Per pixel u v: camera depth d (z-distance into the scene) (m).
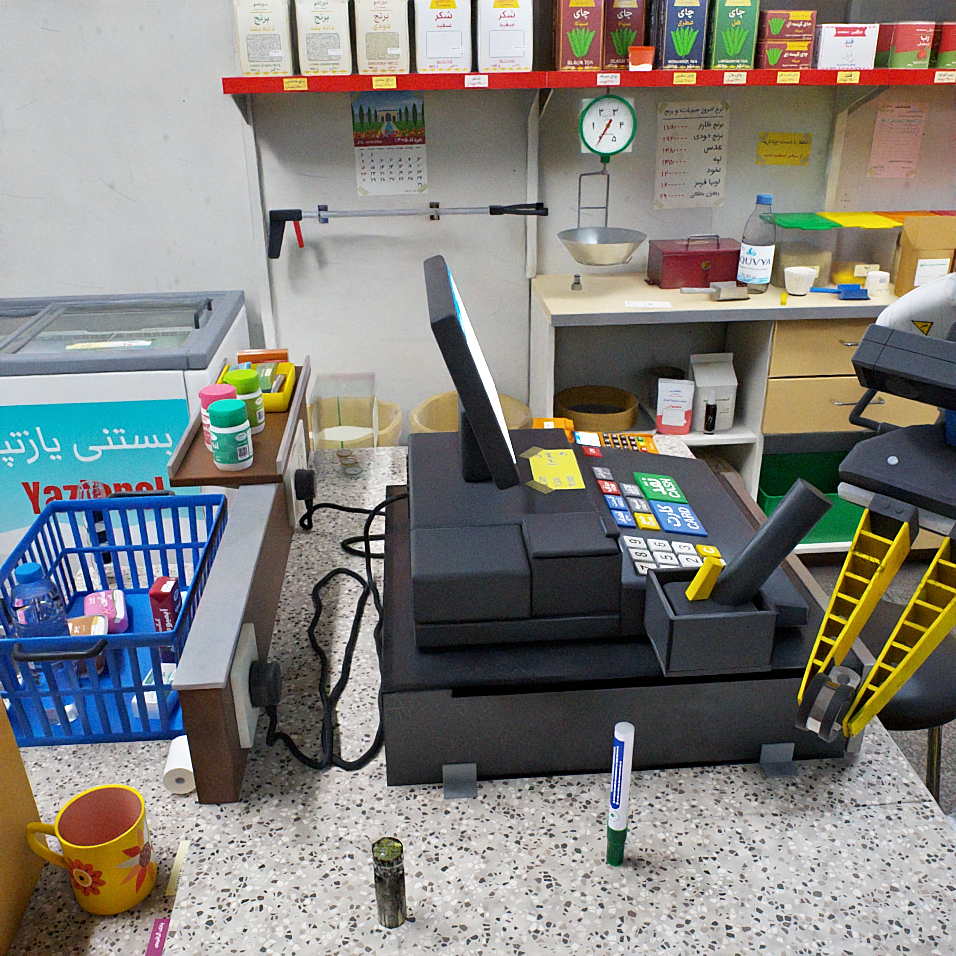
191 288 2.798
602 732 0.836
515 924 0.711
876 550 0.534
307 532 1.281
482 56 2.339
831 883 0.741
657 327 2.955
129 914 0.961
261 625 0.989
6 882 0.919
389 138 2.641
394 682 0.812
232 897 0.736
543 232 2.804
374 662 1.013
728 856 0.768
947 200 2.848
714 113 2.692
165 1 2.471
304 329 2.858
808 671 0.499
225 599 0.886
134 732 1.195
